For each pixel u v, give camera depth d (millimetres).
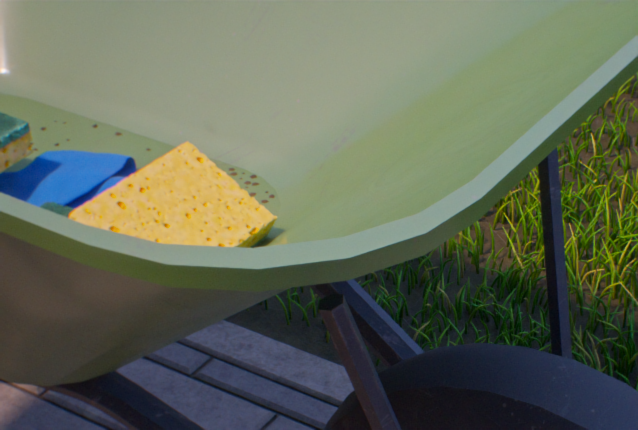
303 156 1174
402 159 1030
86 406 1461
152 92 1233
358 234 624
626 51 784
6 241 687
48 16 1274
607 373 1528
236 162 1189
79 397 982
